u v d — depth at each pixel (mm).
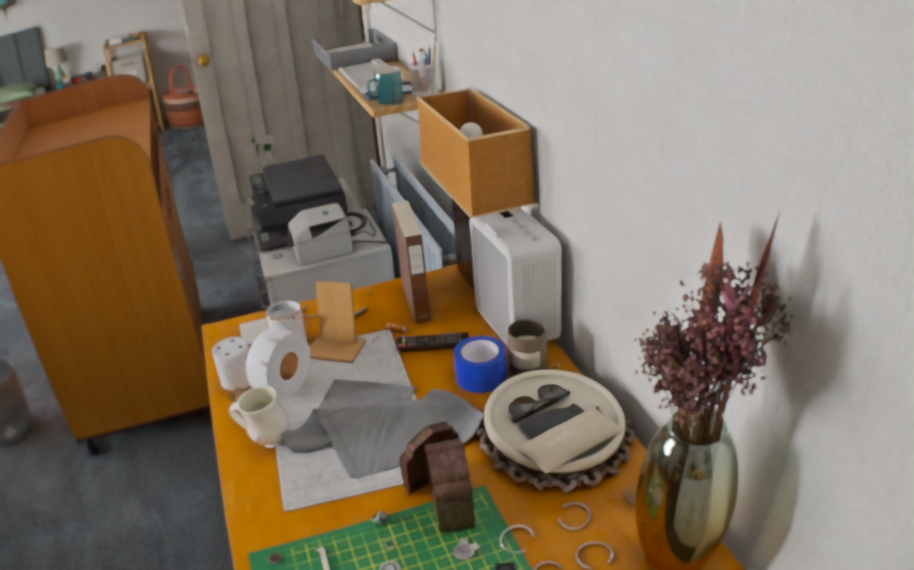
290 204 2647
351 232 2557
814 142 847
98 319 2301
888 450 822
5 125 2396
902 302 762
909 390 773
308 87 3785
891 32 683
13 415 2764
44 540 2176
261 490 1382
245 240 4008
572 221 1586
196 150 5429
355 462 1430
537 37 1525
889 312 785
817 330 919
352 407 1544
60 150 2021
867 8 705
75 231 2146
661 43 1108
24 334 3321
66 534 2204
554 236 1625
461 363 1578
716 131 1035
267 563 1221
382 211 2746
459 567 1195
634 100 1229
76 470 2479
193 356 2497
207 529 2229
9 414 2753
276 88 3724
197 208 4457
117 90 2855
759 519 1132
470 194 1662
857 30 729
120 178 2134
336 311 1753
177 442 2601
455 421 1518
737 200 1027
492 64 1804
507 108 1782
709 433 998
